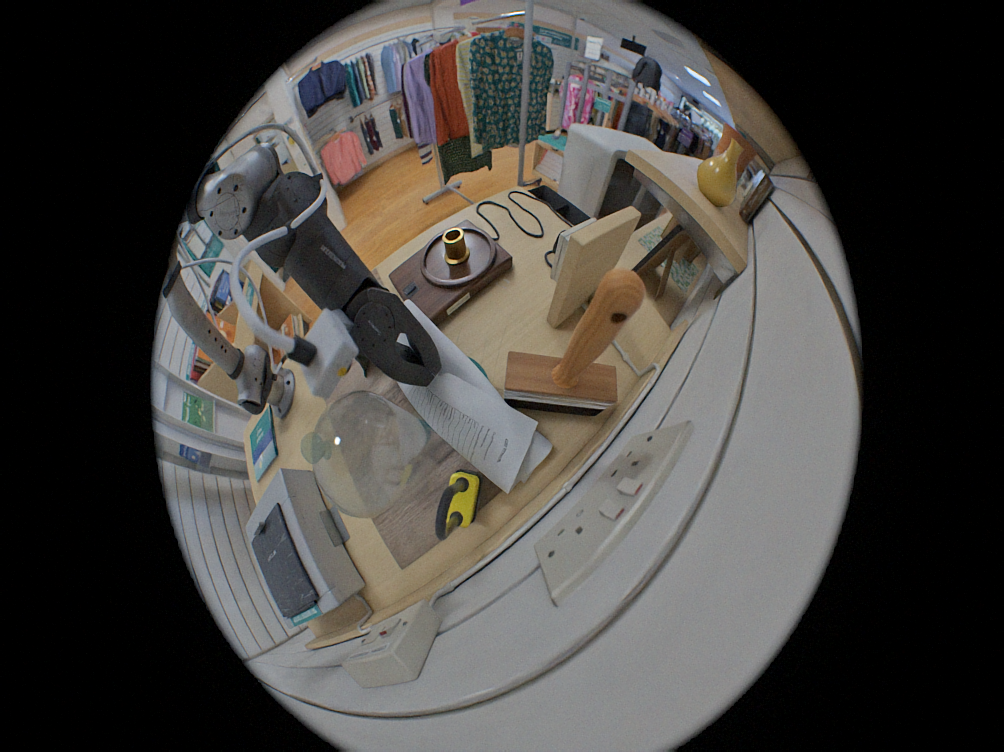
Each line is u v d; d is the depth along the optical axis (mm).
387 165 2132
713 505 61
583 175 908
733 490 55
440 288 352
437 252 376
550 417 327
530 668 57
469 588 194
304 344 82
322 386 94
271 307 933
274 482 195
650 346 364
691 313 379
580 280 276
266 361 256
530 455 283
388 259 414
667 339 361
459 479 232
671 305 542
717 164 145
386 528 272
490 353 353
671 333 364
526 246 420
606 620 64
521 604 116
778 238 79
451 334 361
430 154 1373
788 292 56
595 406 268
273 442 294
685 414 147
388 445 307
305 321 1304
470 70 355
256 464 264
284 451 292
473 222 442
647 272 573
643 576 69
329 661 94
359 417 317
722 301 218
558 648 62
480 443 270
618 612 65
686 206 215
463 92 490
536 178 1765
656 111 790
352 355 105
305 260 119
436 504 287
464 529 281
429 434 314
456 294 348
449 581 217
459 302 358
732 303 175
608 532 109
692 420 131
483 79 415
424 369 245
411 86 559
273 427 300
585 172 882
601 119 1141
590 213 1035
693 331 281
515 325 367
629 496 123
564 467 307
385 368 206
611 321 123
